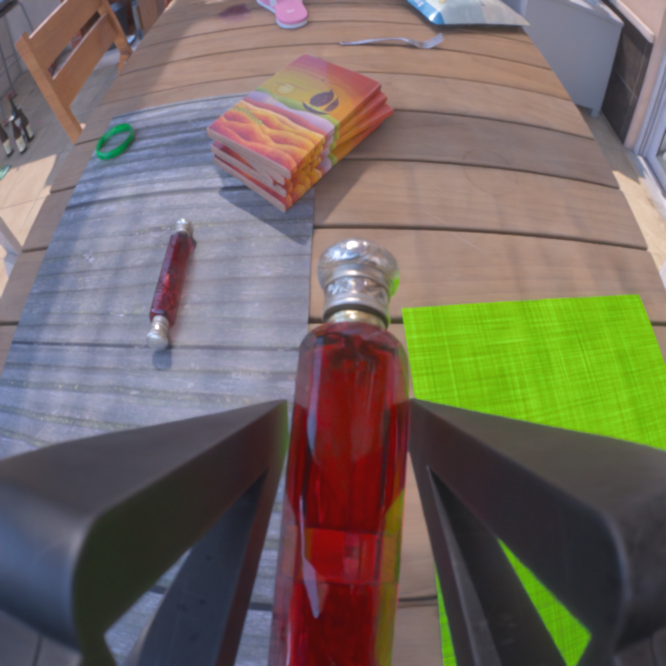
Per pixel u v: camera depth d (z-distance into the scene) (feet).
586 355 1.176
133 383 1.185
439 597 0.883
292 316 1.282
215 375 1.193
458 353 1.202
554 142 1.749
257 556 0.255
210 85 2.046
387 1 2.627
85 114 6.990
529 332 1.227
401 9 2.541
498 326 1.242
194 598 0.207
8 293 1.408
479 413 0.246
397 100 1.883
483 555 0.221
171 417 1.131
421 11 2.396
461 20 2.319
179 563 0.935
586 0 5.148
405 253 1.399
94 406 1.148
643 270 1.353
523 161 1.659
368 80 1.664
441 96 1.910
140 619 0.859
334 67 1.723
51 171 6.110
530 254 1.390
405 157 1.660
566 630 0.797
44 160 6.347
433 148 1.688
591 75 5.853
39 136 6.885
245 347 1.235
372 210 1.503
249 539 0.239
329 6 2.574
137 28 7.719
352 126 1.580
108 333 1.278
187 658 0.179
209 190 1.590
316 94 1.602
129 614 0.862
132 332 1.276
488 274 1.348
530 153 1.692
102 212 1.582
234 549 0.233
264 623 0.869
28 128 6.653
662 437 1.010
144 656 0.176
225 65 2.158
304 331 1.255
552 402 1.107
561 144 1.745
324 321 0.351
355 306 0.326
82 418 1.128
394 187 1.563
